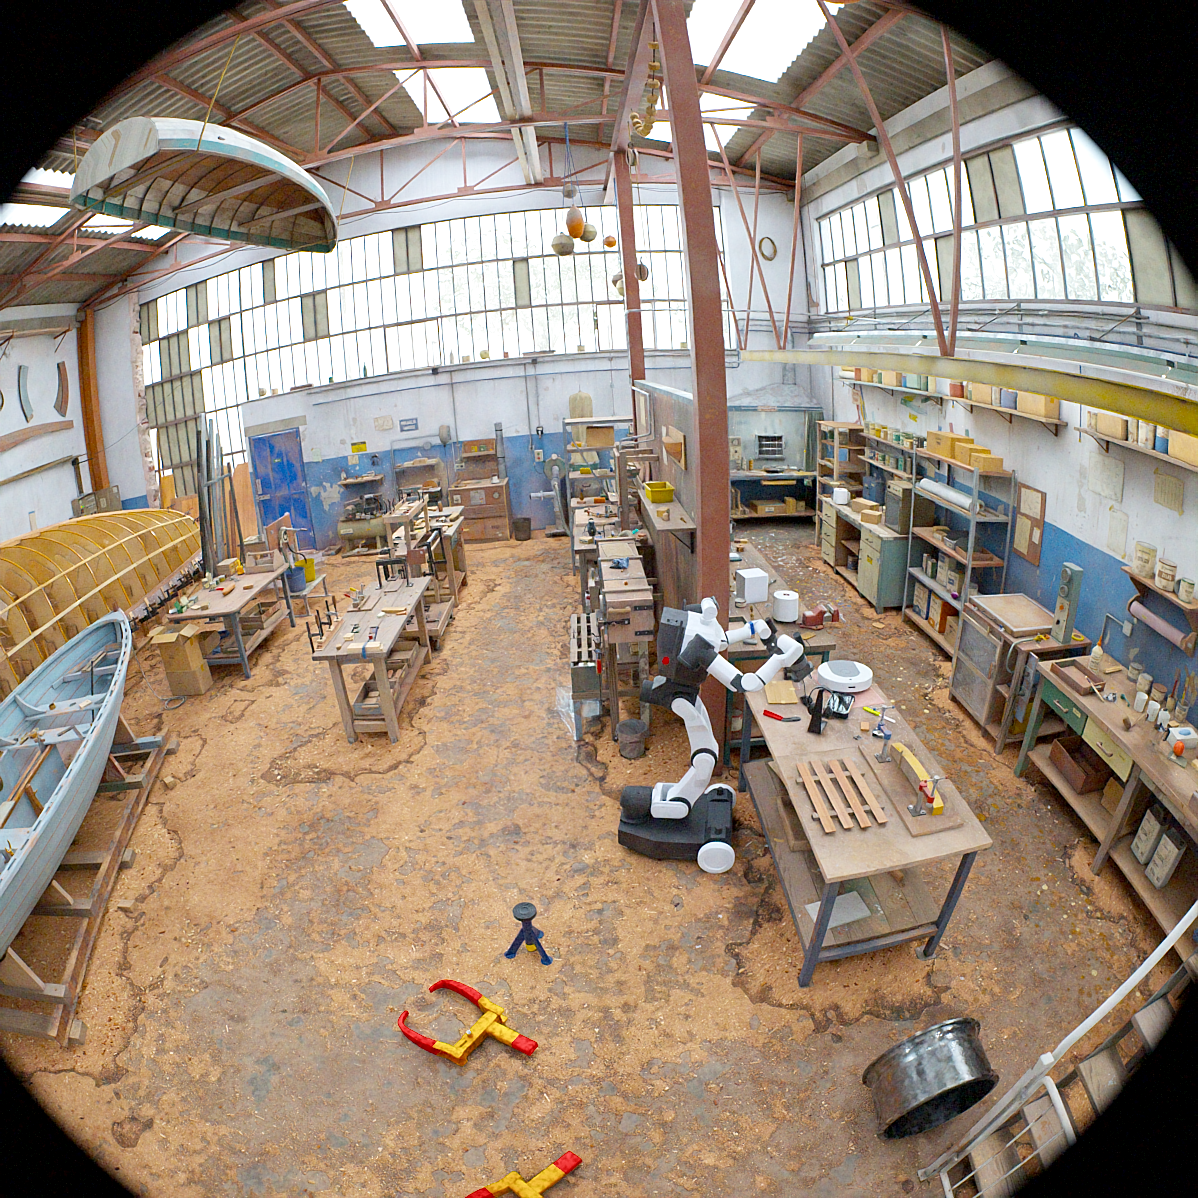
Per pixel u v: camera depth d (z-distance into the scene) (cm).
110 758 382.3
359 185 817.3
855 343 603.9
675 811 350.2
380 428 965.8
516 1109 212.0
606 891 334.7
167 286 858.9
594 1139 196.6
